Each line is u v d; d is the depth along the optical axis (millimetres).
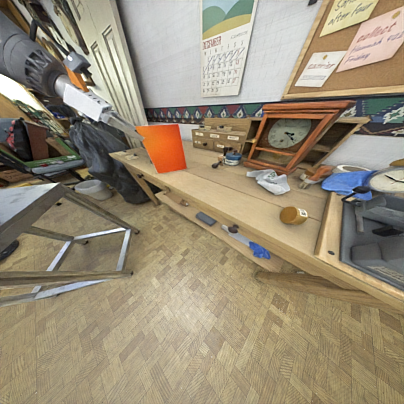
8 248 852
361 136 416
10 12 1283
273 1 344
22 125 975
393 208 217
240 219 271
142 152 734
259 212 289
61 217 1152
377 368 457
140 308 609
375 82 330
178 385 436
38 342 524
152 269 758
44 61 200
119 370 463
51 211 1225
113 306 617
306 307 601
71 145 1178
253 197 338
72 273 408
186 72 628
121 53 691
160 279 712
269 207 303
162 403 410
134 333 540
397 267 136
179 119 892
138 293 659
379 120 372
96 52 836
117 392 427
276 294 645
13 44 176
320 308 597
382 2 263
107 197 1372
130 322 569
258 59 440
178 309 603
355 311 586
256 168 476
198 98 687
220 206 309
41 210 377
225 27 432
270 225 256
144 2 532
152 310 602
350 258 178
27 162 1089
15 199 372
